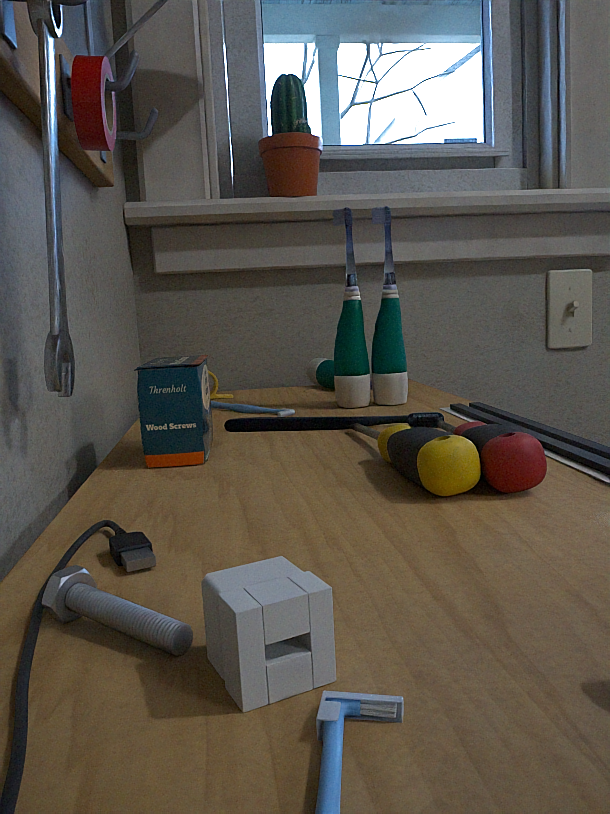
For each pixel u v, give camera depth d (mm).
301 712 164
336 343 659
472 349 930
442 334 921
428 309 914
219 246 850
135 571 262
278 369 899
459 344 927
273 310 887
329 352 905
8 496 335
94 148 452
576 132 892
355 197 839
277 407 696
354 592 233
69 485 460
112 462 468
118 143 804
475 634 198
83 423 516
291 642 177
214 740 155
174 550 284
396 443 377
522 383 947
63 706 171
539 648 188
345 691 172
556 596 220
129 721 164
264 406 708
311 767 144
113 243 719
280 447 489
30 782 143
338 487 371
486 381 939
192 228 843
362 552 270
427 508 324
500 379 942
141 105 811
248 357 892
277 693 169
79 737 158
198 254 848
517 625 202
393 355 655
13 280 367
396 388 660
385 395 662
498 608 214
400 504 333
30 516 368
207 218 821
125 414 723
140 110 812
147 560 261
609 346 956
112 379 658
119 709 169
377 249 876
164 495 373
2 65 324
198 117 828
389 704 159
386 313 657
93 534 311
